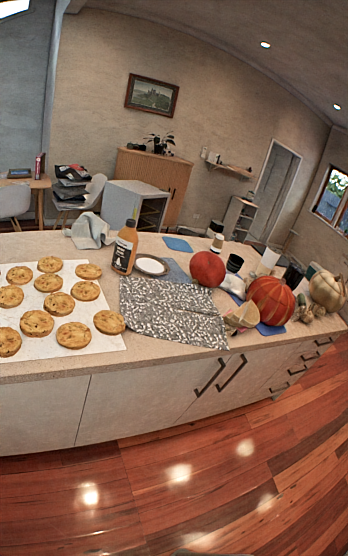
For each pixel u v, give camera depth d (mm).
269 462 1422
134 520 1193
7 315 809
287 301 804
